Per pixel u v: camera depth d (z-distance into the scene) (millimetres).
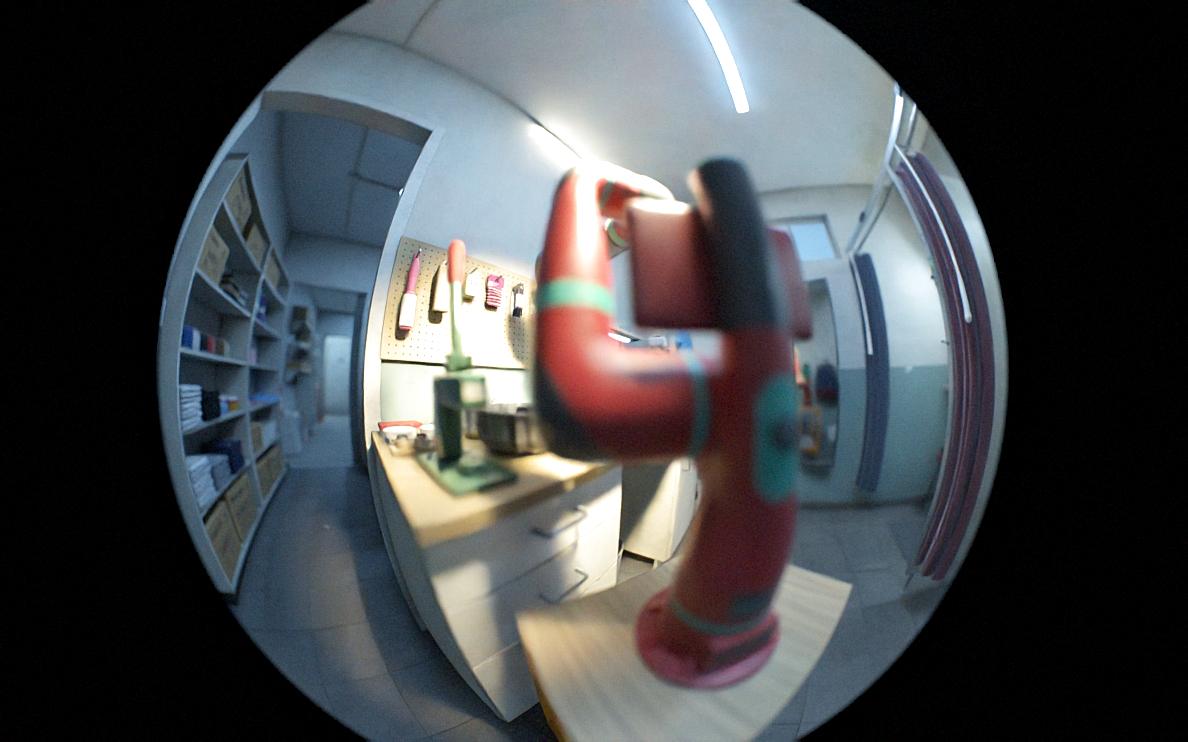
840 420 1158
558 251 280
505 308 966
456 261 409
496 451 509
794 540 956
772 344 170
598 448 233
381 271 573
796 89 422
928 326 582
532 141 1069
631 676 135
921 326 640
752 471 167
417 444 438
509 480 331
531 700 249
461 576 239
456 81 597
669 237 233
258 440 709
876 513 752
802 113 569
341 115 298
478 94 723
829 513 1059
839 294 1166
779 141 894
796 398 166
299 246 1352
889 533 504
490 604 261
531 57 588
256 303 636
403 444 408
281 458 1104
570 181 311
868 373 973
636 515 1129
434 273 717
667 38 421
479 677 193
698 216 235
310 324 2435
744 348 185
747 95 644
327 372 4573
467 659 195
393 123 481
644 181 359
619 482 572
